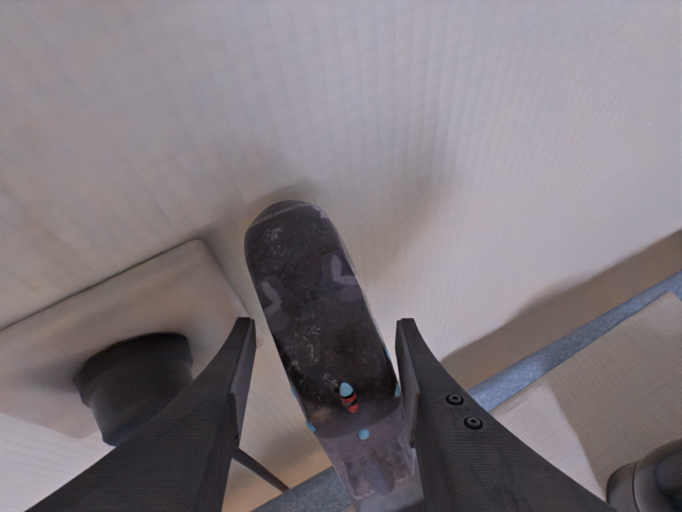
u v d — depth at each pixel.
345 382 0.124
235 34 0.115
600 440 0.371
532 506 0.087
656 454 0.292
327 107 0.146
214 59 0.117
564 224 0.319
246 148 0.143
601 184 0.295
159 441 0.099
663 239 0.484
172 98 0.120
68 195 0.128
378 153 0.174
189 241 0.162
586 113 0.220
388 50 0.139
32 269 0.142
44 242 0.136
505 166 0.223
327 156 0.162
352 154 0.167
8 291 0.144
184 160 0.136
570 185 0.274
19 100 0.104
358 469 0.128
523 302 0.424
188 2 0.104
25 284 0.145
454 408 0.110
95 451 0.258
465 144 0.194
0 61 0.097
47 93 0.105
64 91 0.107
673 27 0.198
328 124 0.151
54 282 0.150
